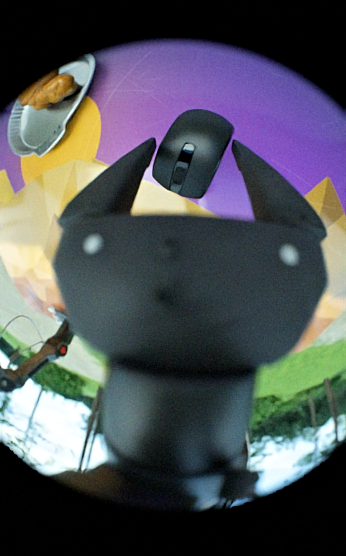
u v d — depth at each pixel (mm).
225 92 114
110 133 178
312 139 123
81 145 188
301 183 188
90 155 203
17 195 241
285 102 93
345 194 160
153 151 107
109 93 120
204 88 115
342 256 248
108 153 203
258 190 68
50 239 325
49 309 510
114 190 67
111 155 206
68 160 205
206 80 101
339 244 233
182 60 69
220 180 221
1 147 128
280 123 129
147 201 258
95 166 218
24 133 131
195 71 88
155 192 247
